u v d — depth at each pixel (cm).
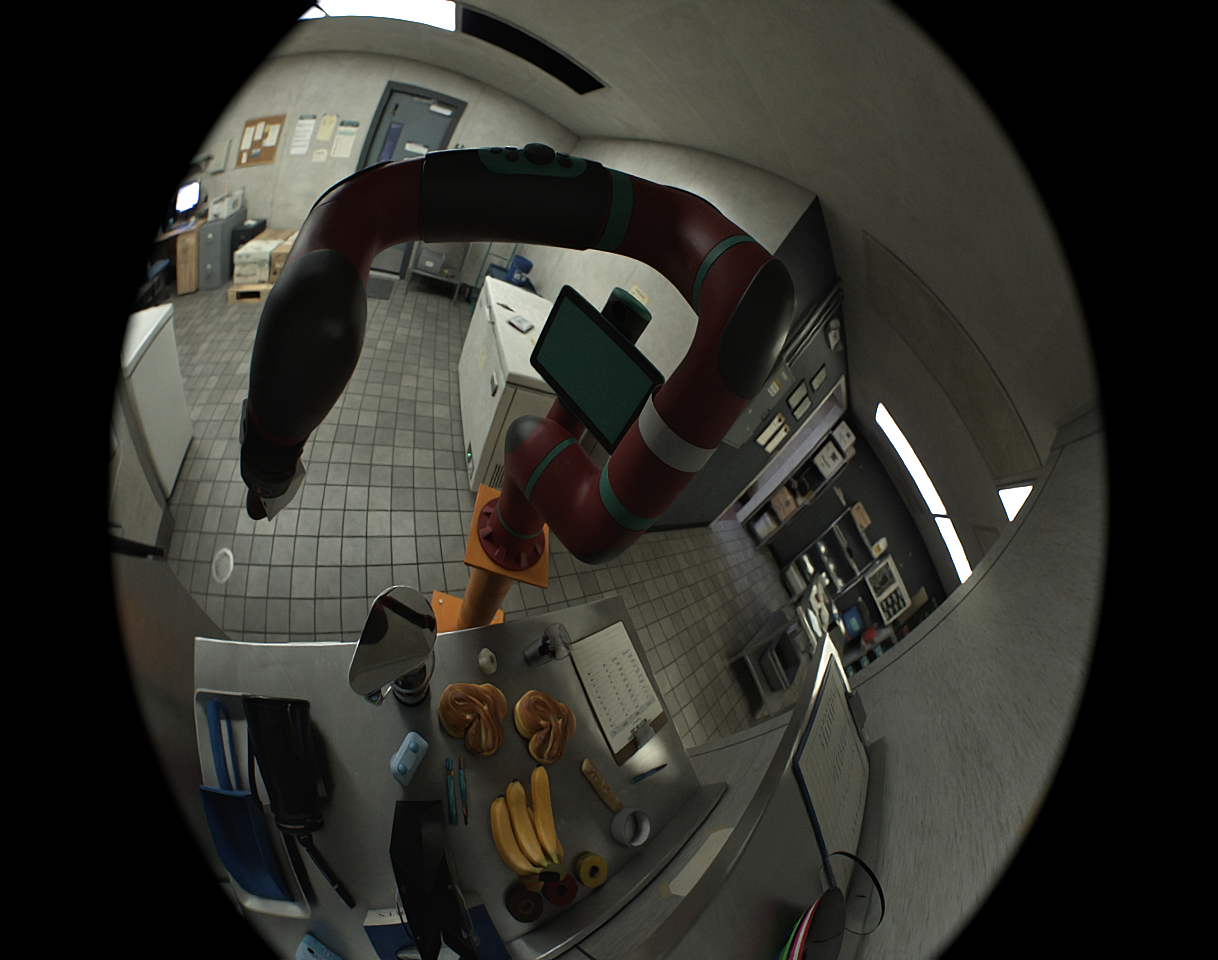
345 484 127.2
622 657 80.9
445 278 276.4
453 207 17.0
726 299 22.1
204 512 44.4
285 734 17.2
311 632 80.3
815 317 139.4
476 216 18.6
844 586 365.8
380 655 23.0
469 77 126.6
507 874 32.5
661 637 216.3
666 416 30.2
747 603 325.4
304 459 111.7
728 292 21.8
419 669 30.0
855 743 28.2
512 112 184.4
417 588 130.9
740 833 14.2
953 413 76.9
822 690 30.4
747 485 326.3
